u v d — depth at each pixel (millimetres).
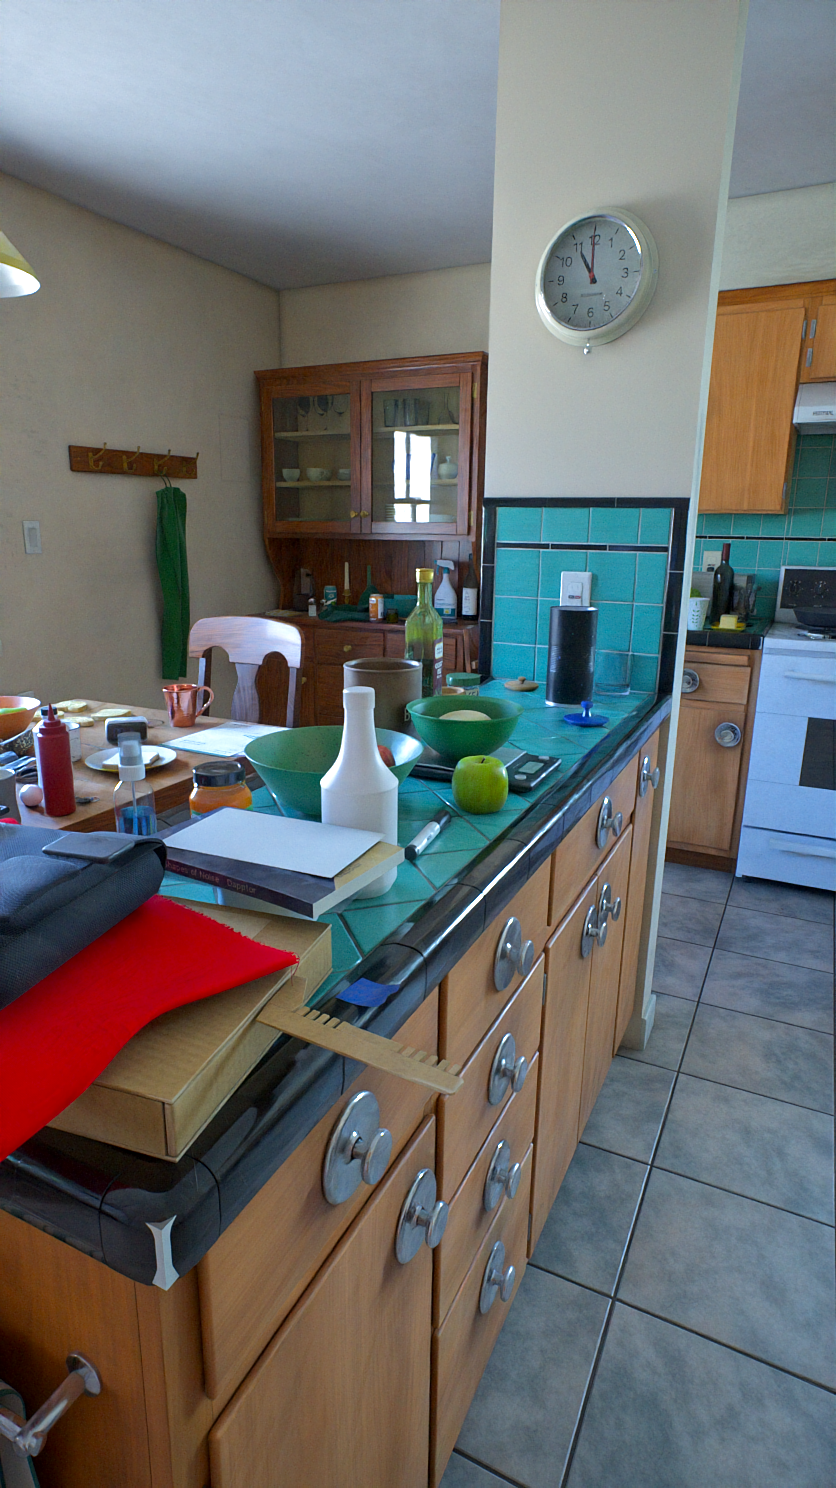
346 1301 721
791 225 2796
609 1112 1888
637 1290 1448
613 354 1765
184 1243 469
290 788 1036
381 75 2088
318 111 2271
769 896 2992
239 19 1868
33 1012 550
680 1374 1308
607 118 1670
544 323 1809
